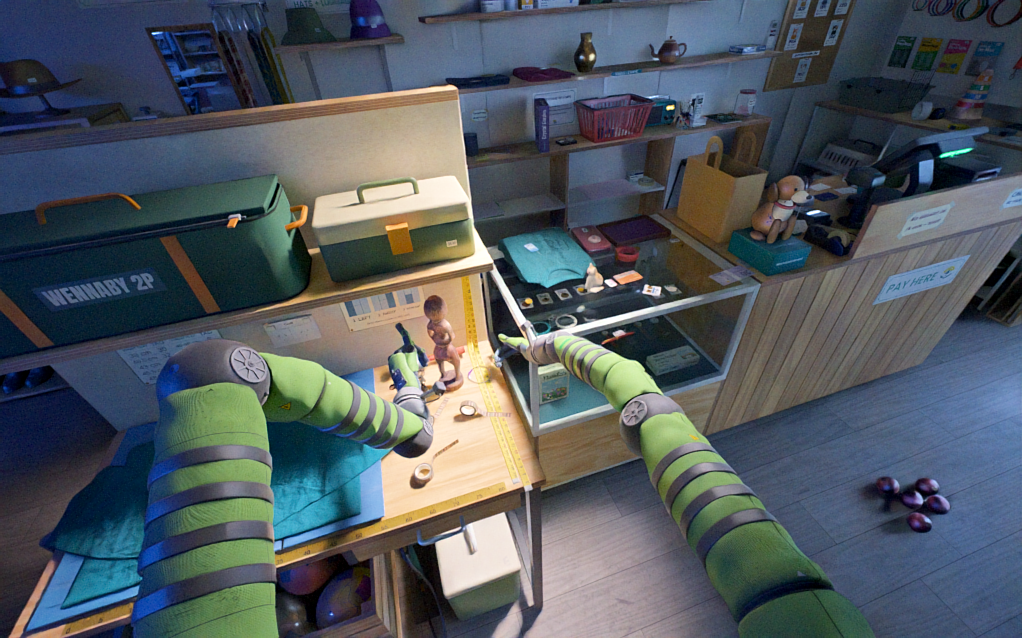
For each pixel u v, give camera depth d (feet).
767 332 5.035
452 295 3.811
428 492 2.977
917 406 6.729
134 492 3.017
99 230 2.153
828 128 11.127
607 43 8.412
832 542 5.203
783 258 4.428
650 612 4.728
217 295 2.469
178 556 1.101
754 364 5.372
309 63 7.069
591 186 9.842
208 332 3.300
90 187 2.549
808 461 6.078
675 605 4.768
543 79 7.562
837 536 5.254
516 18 7.688
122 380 3.322
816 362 5.851
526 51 8.052
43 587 2.615
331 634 3.679
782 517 5.473
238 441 1.331
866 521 5.378
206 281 2.404
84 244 2.118
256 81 7.070
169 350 3.288
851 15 9.669
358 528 2.798
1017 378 7.067
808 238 5.022
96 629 2.445
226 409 1.364
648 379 2.319
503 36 7.790
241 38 6.714
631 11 8.207
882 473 5.874
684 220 5.629
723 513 1.506
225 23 6.541
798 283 4.655
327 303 2.673
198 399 1.341
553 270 4.726
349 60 7.291
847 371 6.315
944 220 4.810
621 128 8.595
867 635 1.137
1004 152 7.635
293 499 2.910
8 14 5.820
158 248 2.230
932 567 4.929
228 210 2.273
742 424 6.638
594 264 4.785
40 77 5.693
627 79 8.951
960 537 5.169
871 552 5.090
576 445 5.195
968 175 5.434
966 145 4.869
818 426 6.534
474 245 2.921
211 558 1.115
